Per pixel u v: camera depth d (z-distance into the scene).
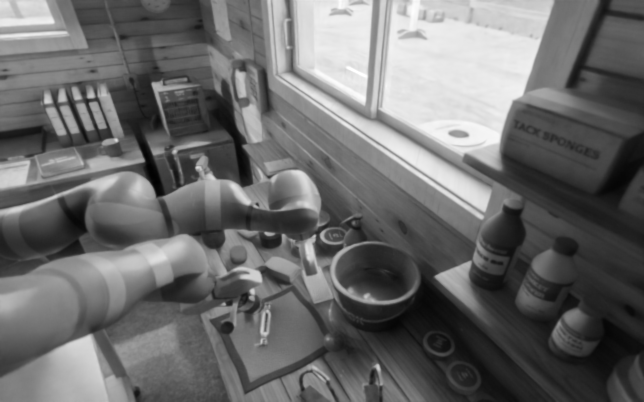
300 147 1.833
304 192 1.006
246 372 1.064
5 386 1.061
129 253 0.713
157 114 2.741
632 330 0.729
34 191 2.129
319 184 1.701
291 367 1.075
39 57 2.378
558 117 0.548
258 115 2.231
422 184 1.089
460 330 1.129
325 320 1.202
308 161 1.796
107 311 0.625
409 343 1.139
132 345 2.108
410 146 1.224
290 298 1.270
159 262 0.729
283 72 1.815
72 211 0.948
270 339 1.147
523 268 0.859
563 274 0.677
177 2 2.540
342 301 1.137
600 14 0.618
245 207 0.965
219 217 0.964
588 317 0.627
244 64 2.016
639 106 0.611
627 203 0.512
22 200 2.127
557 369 0.669
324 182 1.684
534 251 0.855
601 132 0.511
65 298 0.522
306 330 1.172
